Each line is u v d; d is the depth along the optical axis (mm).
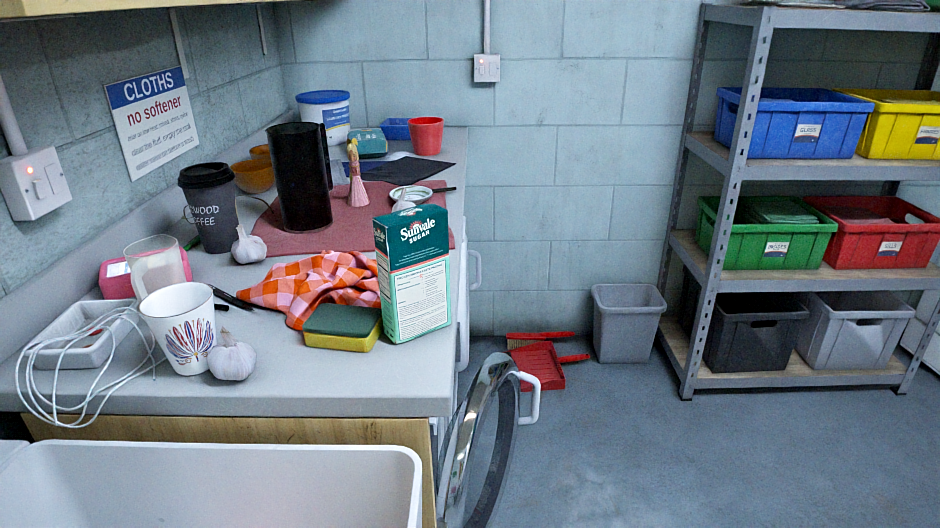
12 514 574
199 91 1240
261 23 1587
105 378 653
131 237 962
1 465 575
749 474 1594
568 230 2050
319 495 632
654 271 2129
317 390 633
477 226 2045
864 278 1665
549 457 1676
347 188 1282
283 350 705
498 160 1925
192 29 1203
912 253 1689
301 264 856
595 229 2047
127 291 827
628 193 1978
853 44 1723
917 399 1861
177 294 670
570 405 1888
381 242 653
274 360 686
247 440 660
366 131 1598
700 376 1862
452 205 1176
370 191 1261
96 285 868
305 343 712
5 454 589
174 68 1124
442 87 1808
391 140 1706
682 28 1712
